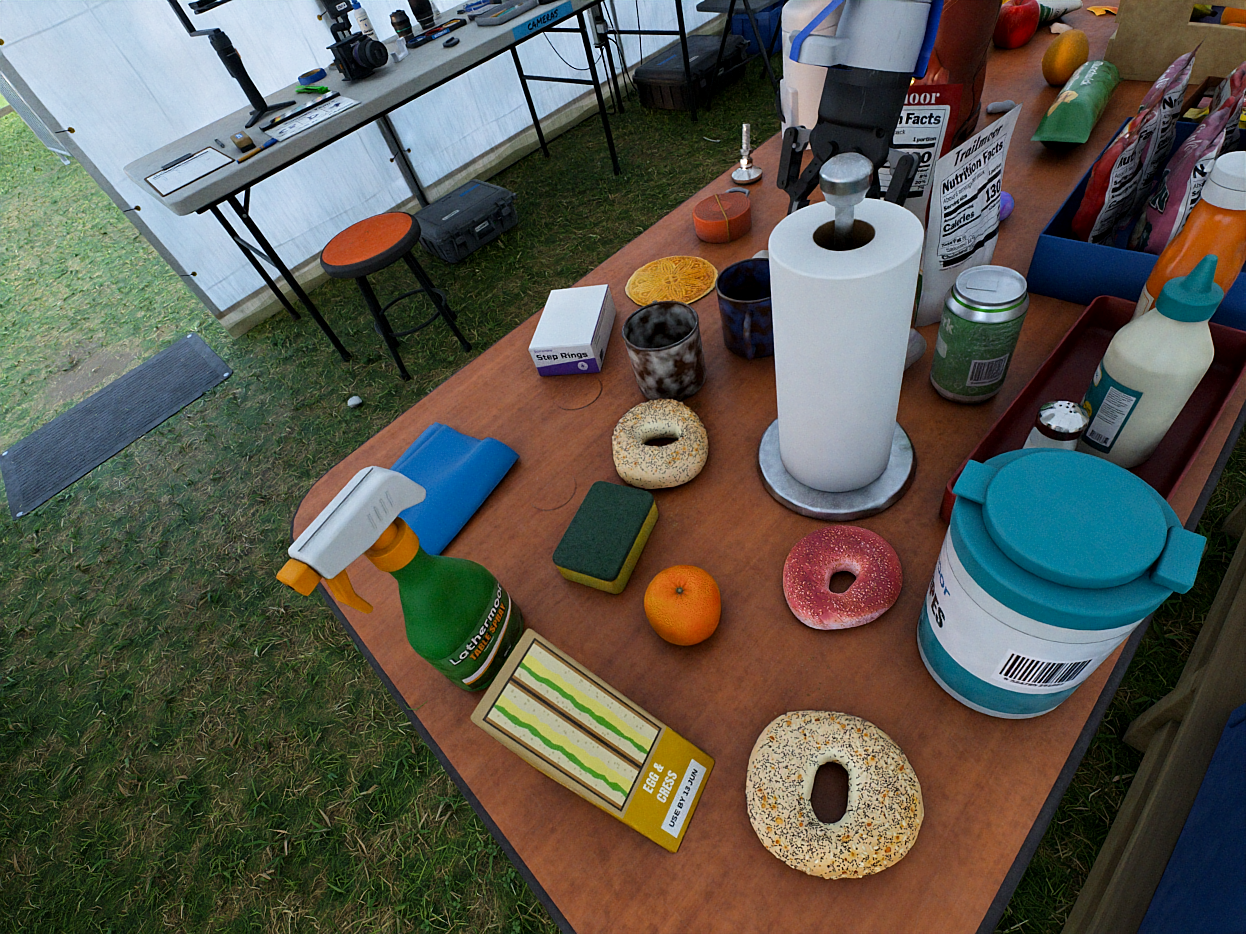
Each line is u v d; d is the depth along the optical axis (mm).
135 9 1989
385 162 2768
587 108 3396
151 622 1637
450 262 2584
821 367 430
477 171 3101
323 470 1894
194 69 2164
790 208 638
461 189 2690
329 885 1090
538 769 427
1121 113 853
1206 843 578
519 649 385
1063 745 382
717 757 426
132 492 2053
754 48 3447
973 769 386
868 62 503
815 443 494
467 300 2372
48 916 1170
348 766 1246
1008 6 1036
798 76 914
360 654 1420
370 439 752
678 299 792
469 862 1078
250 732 1349
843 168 357
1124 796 925
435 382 2063
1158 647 1036
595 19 2956
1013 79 995
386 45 2376
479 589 459
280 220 2571
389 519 379
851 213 383
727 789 411
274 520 1794
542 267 2407
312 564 335
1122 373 437
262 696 1404
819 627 462
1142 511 291
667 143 2924
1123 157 552
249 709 1388
